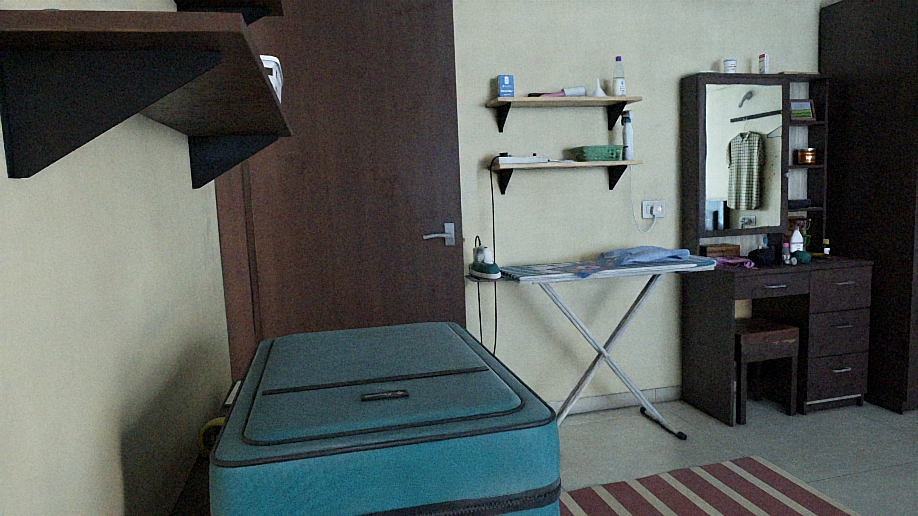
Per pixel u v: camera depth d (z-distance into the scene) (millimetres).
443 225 2630
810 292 2882
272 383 752
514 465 614
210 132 1310
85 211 738
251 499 557
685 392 3226
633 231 3114
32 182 605
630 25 2996
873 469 2389
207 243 1506
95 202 773
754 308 3268
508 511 620
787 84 3050
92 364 727
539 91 2922
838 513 2072
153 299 1004
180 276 1202
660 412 3097
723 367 2896
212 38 552
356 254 2603
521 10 2861
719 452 2610
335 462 574
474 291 2948
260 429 607
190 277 1291
